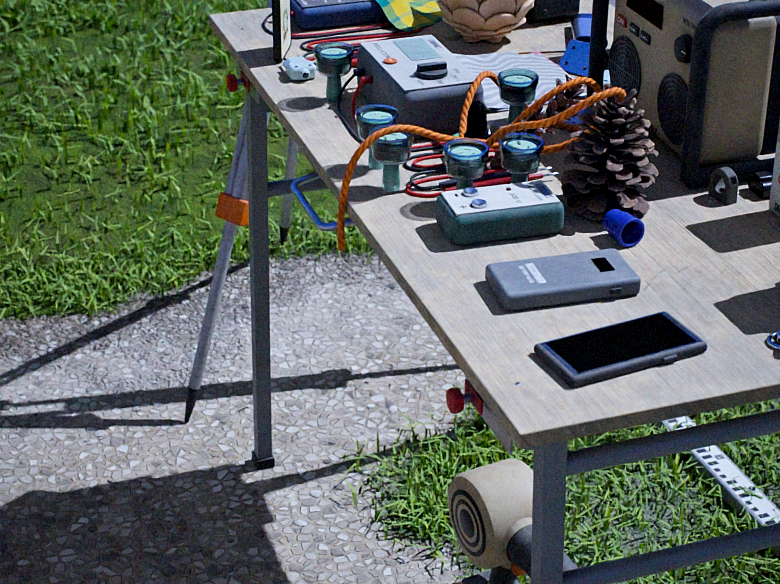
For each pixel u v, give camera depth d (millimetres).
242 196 2845
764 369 1595
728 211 1900
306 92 2212
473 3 2309
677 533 2677
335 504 2742
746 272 1770
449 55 2138
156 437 2914
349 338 3219
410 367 3125
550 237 1840
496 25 2335
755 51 1909
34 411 2985
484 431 2936
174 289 3389
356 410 2994
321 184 2574
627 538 2665
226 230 2867
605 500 2756
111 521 2698
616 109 1844
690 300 1715
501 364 1601
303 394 3040
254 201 2548
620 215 1816
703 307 1702
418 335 3230
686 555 1753
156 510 2725
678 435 1687
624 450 1667
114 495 2761
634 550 2637
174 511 2723
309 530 2680
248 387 3058
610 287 1707
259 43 2375
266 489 2779
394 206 1907
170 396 3032
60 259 3448
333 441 2901
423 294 1723
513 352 1621
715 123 1938
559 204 1829
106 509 2726
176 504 2740
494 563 2330
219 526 2688
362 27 2425
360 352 3173
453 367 3126
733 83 1920
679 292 1730
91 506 2733
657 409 1537
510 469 2350
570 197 1897
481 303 1707
